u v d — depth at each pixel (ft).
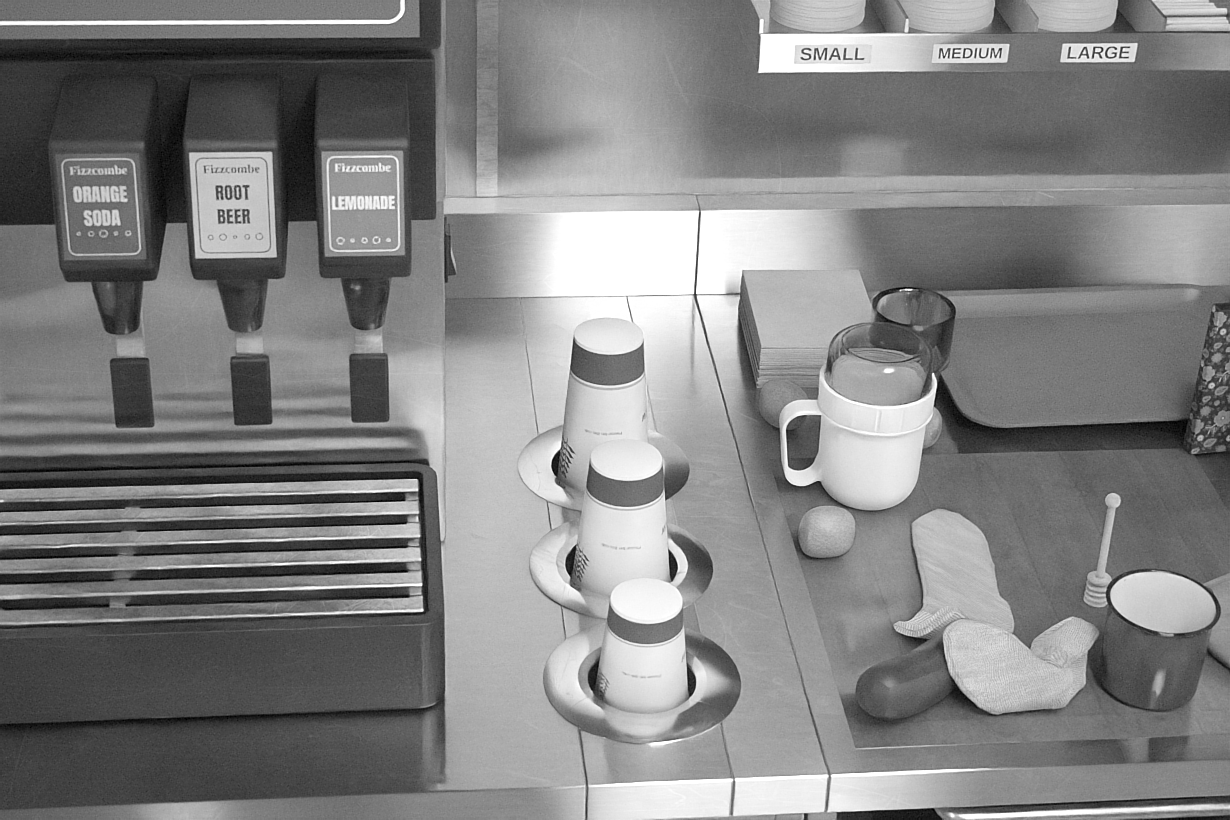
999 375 7.211
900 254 7.639
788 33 6.433
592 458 6.014
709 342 7.353
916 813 7.837
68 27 5.023
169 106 5.243
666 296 7.621
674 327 7.431
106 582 5.584
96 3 4.991
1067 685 5.654
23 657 5.398
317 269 5.775
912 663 5.606
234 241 5.033
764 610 6.059
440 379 5.989
